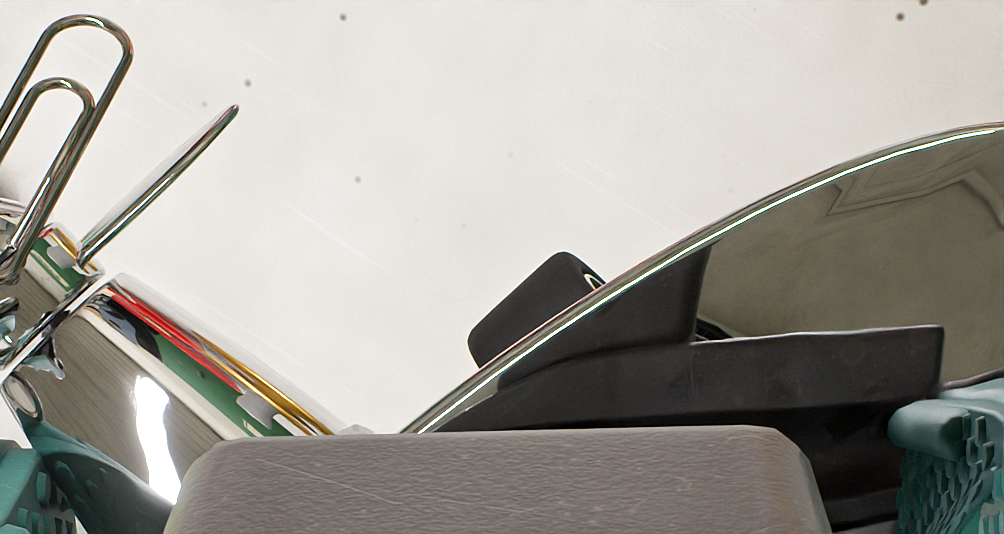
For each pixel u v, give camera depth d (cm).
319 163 49.7
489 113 48.3
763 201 20.0
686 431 11.3
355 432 11.9
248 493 10.9
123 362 20.0
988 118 45.7
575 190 48.4
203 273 51.3
